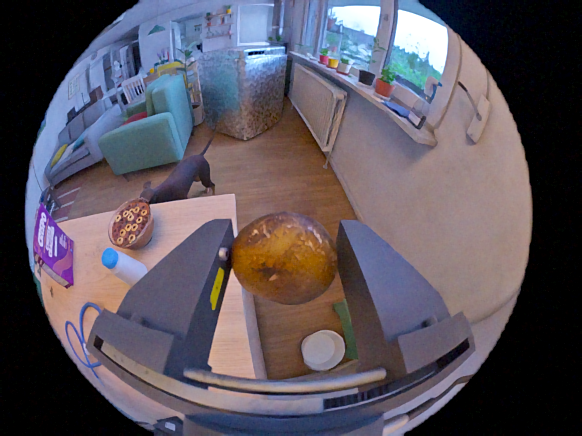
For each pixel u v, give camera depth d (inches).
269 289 3.32
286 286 3.24
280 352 32.04
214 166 63.12
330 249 3.43
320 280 3.28
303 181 61.10
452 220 21.59
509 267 7.33
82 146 48.01
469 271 17.10
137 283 2.26
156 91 37.46
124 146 43.24
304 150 71.65
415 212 30.82
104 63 81.66
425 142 22.11
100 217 14.89
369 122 40.61
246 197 55.59
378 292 2.24
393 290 2.23
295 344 33.24
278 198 56.13
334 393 17.13
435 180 24.65
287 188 58.75
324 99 53.22
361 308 2.46
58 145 46.20
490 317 8.15
